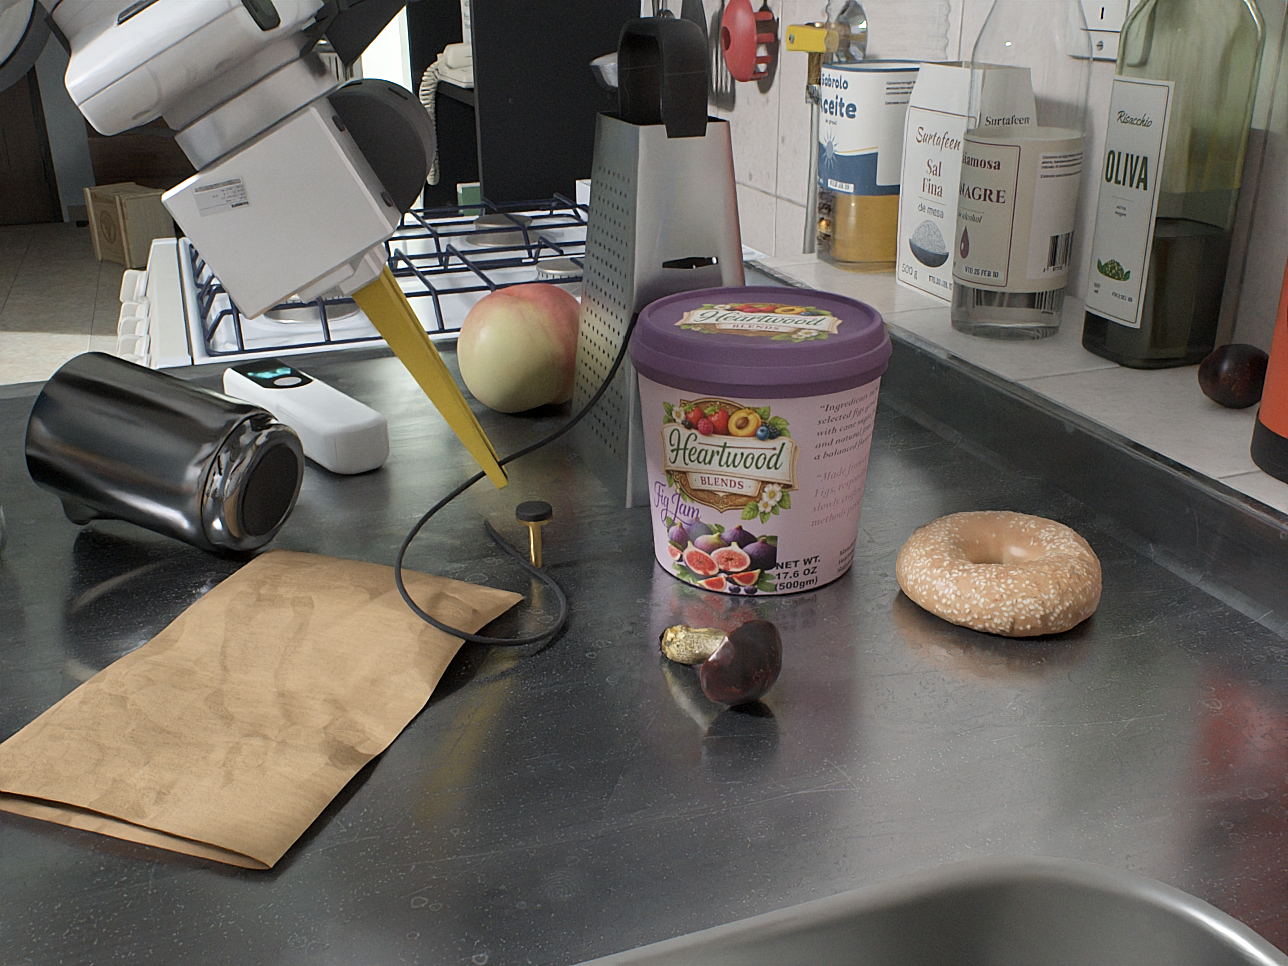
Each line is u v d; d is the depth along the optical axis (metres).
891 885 0.380
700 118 0.599
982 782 0.427
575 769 0.436
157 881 0.385
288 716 0.465
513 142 1.565
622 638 0.520
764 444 0.520
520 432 0.750
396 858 0.394
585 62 1.561
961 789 0.423
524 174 1.584
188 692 0.473
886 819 0.409
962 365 0.726
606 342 0.655
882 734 0.454
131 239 5.064
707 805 0.417
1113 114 0.697
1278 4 0.679
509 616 0.539
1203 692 0.478
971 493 0.658
